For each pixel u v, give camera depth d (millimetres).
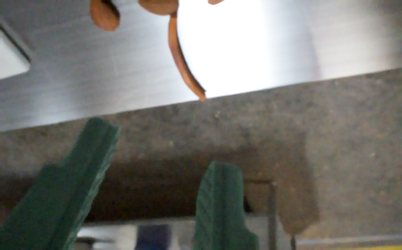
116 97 290
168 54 253
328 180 2010
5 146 2067
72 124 1857
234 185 134
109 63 264
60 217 94
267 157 1906
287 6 217
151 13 229
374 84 1474
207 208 127
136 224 2172
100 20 227
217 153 1922
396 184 1979
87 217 2648
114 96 289
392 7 210
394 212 2200
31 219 90
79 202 101
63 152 2053
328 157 1858
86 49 256
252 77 261
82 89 286
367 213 2236
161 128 1813
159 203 2382
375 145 1754
